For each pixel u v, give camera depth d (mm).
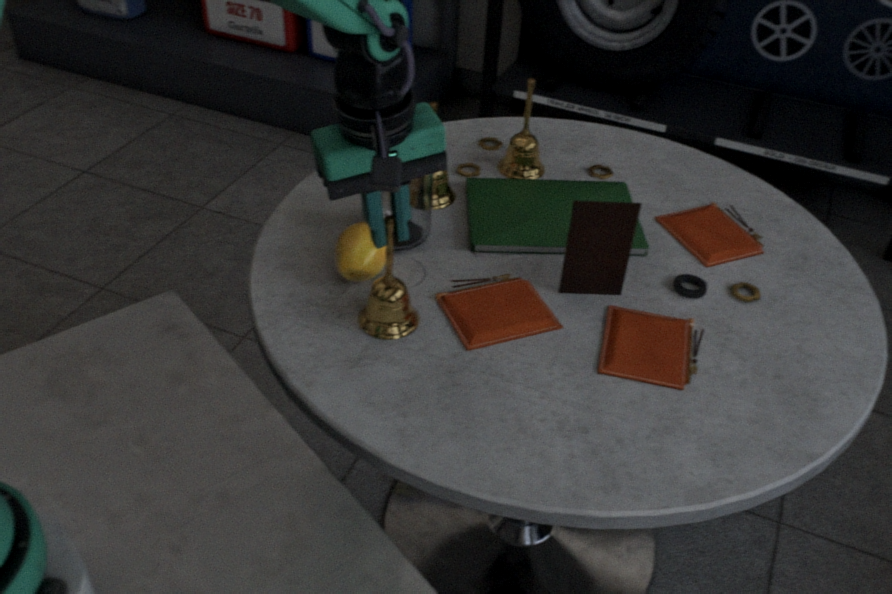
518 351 885
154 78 2352
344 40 672
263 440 788
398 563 696
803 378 877
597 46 2033
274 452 778
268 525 718
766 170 2249
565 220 1054
